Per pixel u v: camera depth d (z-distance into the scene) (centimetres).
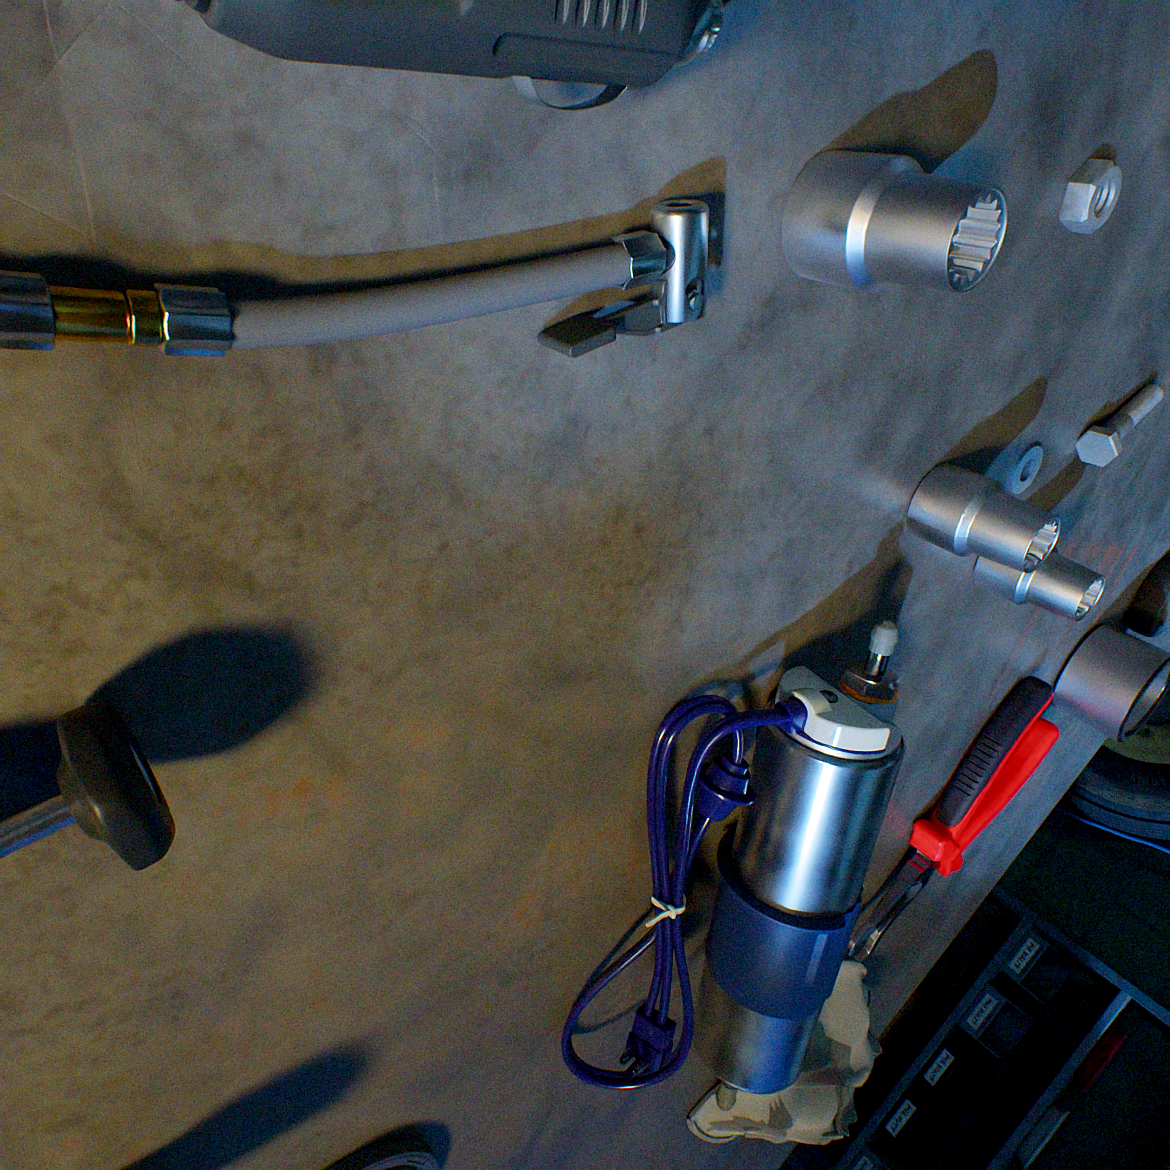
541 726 23.3
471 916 25.5
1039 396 32.8
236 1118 23.0
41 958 17.0
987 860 62.8
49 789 15.4
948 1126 249.0
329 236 14.0
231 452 14.6
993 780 46.9
